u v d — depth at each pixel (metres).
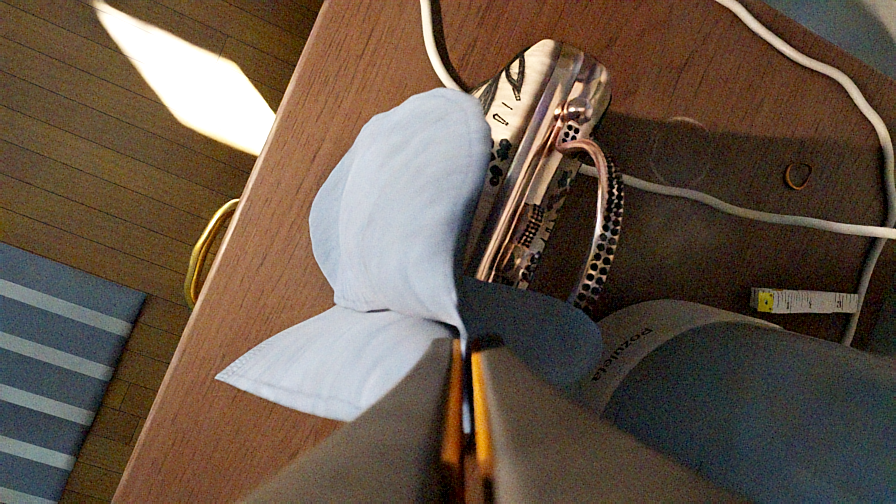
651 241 0.394
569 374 0.144
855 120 0.423
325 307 0.352
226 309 0.340
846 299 0.417
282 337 0.269
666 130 0.392
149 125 1.094
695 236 0.401
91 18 1.064
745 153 0.405
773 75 0.406
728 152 0.403
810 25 0.671
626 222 0.390
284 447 0.351
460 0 0.358
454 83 0.355
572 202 0.381
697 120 0.396
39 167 1.060
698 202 0.400
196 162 1.115
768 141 0.409
